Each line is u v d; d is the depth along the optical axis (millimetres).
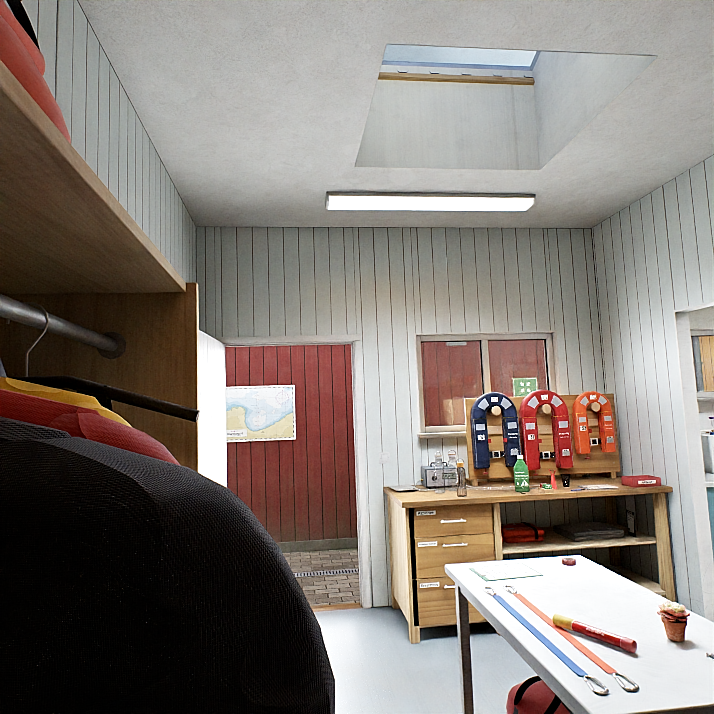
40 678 174
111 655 177
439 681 2904
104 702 179
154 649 178
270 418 5754
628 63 2474
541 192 3725
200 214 3909
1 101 383
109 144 2162
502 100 3384
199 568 188
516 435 3981
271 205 3786
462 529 3486
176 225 3435
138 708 178
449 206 3739
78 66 1854
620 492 3594
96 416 353
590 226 4498
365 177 3379
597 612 1646
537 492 3606
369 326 4236
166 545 185
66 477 185
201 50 2140
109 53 2138
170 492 194
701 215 3334
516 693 1920
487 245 4423
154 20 1968
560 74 3083
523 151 3363
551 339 4446
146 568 180
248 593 196
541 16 2018
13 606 176
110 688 178
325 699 206
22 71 797
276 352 5845
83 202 568
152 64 2215
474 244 4412
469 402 4039
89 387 659
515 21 2040
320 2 1909
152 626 179
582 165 3318
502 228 4455
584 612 1649
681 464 3557
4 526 179
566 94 3023
